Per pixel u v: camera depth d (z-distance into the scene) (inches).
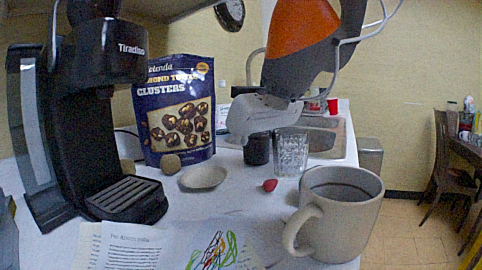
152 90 16.68
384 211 52.92
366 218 5.14
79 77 5.47
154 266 6.14
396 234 40.05
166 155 15.71
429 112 46.16
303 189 6.72
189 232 8.52
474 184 23.70
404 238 37.01
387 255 33.84
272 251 7.26
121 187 10.18
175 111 17.58
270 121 15.71
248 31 44.27
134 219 7.89
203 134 19.28
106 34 5.66
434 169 43.23
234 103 13.73
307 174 7.78
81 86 5.72
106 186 10.48
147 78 8.74
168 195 12.48
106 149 11.15
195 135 18.75
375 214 5.28
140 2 16.39
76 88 5.82
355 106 62.89
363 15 9.09
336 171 8.34
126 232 7.25
